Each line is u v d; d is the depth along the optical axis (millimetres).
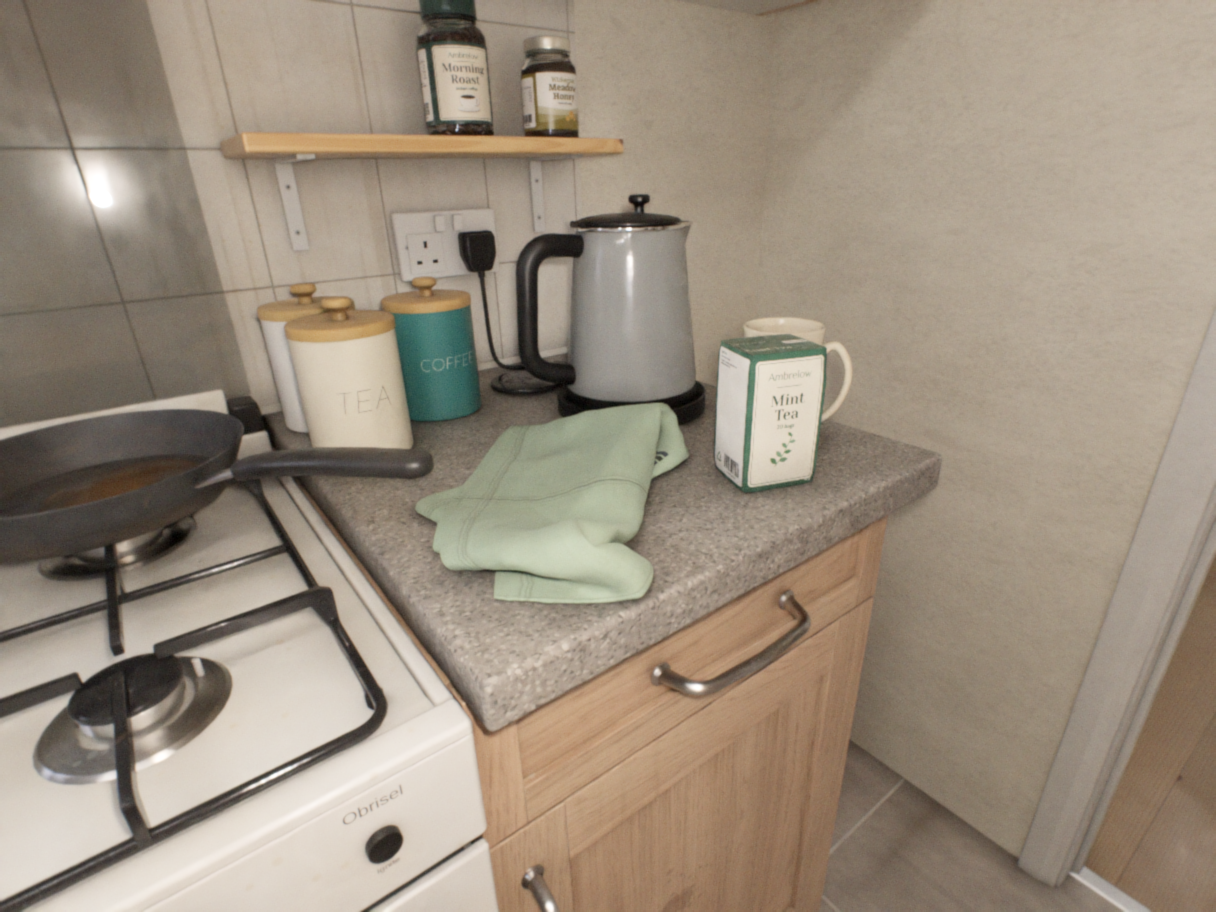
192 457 643
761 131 1182
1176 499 835
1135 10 755
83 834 317
